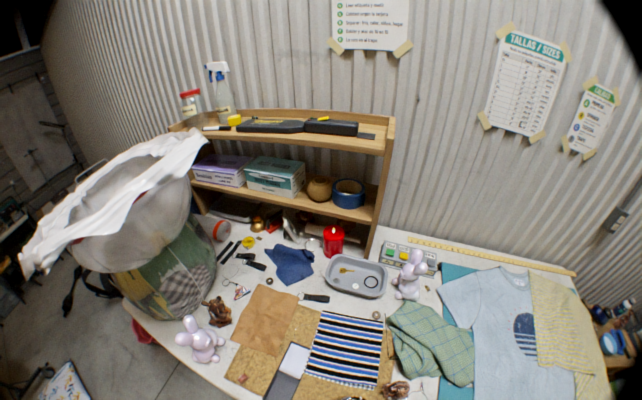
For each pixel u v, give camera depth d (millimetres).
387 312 565
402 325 483
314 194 637
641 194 242
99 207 479
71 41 800
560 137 373
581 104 280
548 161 432
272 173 652
